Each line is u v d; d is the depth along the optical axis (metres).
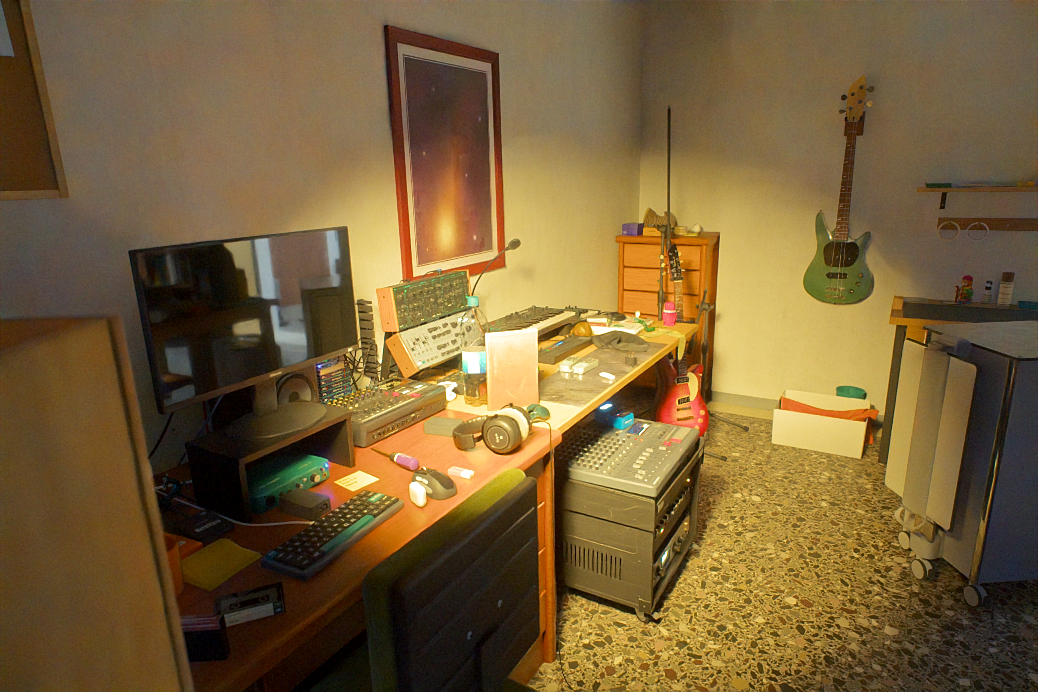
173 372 1.270
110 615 0.402
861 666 1.936
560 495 2.132
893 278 3.480
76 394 0.376
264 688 1.036
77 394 0.377
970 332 2.227
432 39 2.348
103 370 0.401
